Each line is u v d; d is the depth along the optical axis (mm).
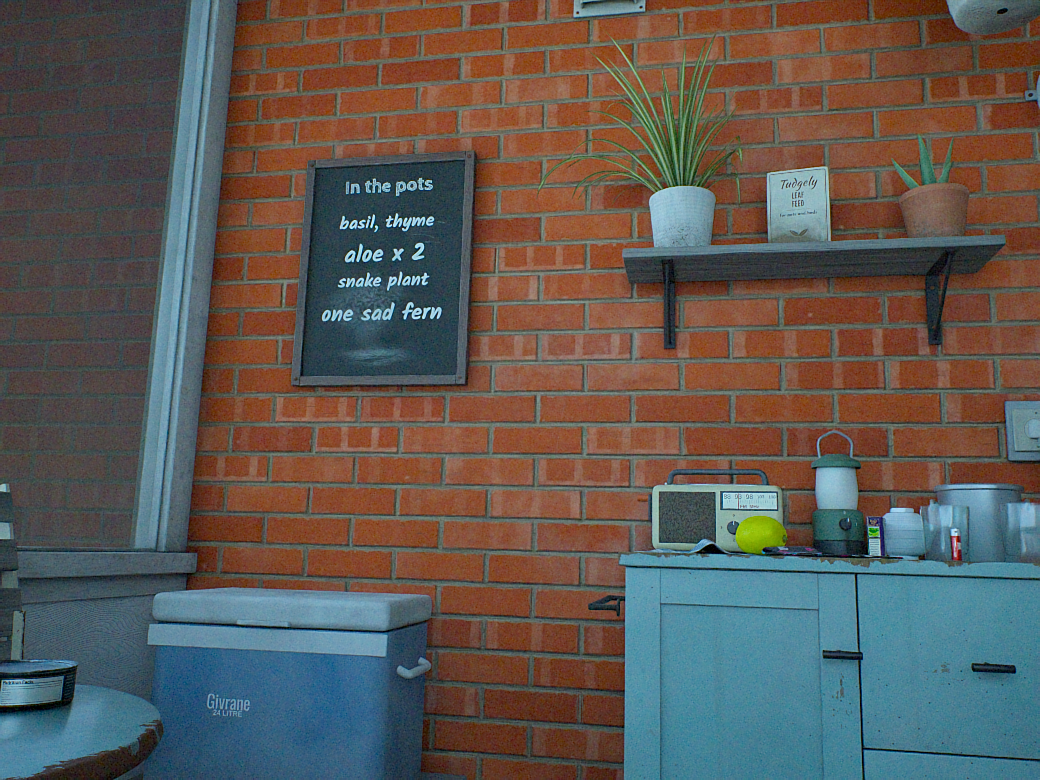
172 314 2065
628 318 1959
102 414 1828
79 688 863
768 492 1697
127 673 1840
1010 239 1836
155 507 1985
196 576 2044
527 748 1838
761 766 1338
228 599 1631
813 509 1813
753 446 1858
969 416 1789
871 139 1932
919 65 1937
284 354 2102
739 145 1921
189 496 2071
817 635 1357
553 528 1907
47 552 1576
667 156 1829
